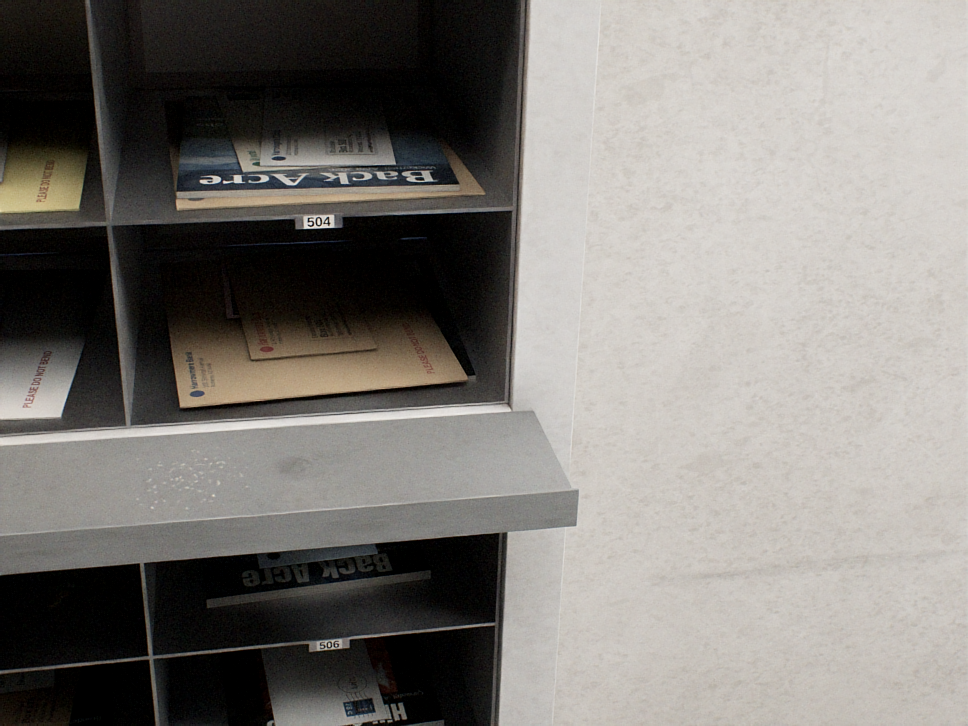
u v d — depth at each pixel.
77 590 1.173
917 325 1.457
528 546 1.113
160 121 1.167
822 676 1.656
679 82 1.280
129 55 1.243
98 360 1.104
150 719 1.268
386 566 1.210
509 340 1.038
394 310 1.197
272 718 1.261
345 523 0.905
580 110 0.956
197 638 1.121
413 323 1.173
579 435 1.431
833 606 1.609
